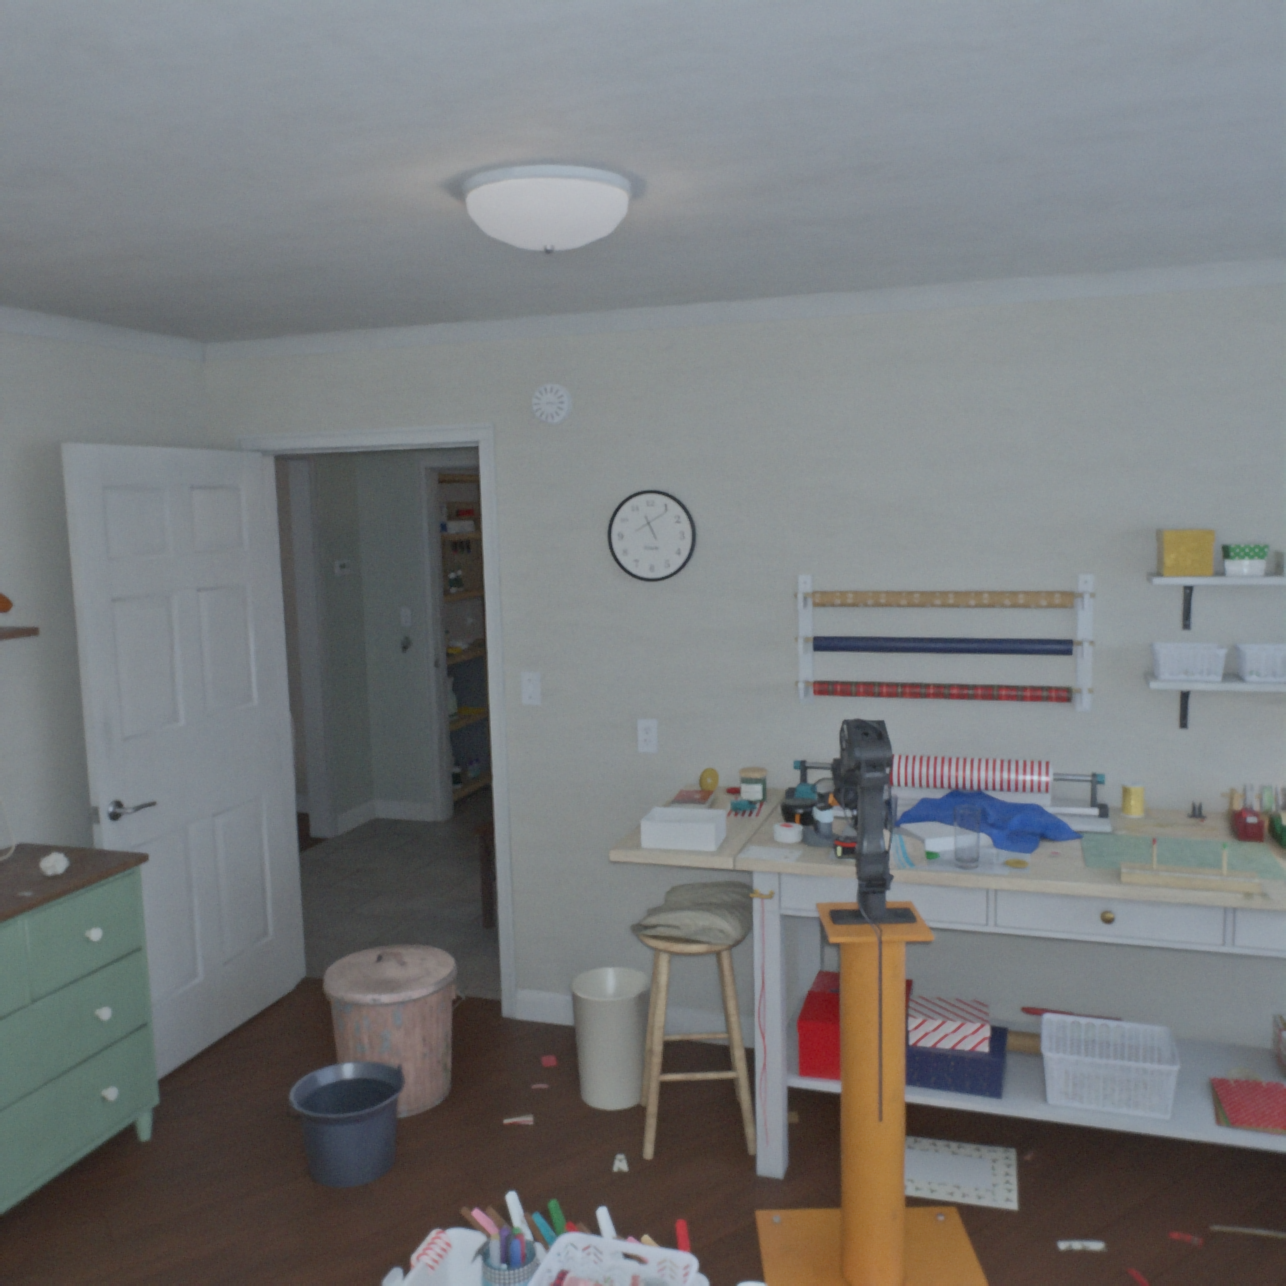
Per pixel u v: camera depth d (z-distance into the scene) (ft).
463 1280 5.711
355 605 22.442
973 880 9.560
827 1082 10.581
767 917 10.285
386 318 12.572
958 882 9.600
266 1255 9.640
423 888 18.769
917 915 8.871
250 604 13.972
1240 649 10.662
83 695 11.644
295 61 5.277
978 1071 10.251
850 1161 8.918
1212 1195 10.131
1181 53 5.452
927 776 11.519
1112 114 6.317
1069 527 11.428
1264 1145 9.459
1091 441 11.274
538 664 13.354
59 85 5.500
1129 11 4.956
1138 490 11.198
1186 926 9.226
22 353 11.714
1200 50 5.420
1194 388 10.945
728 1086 12.215
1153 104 6.169
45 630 12.033
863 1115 8.796
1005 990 12.158
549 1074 12.567
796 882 10.171
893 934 8.501
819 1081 10.602
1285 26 5.161
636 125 6.301
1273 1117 9.700
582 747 13.308
